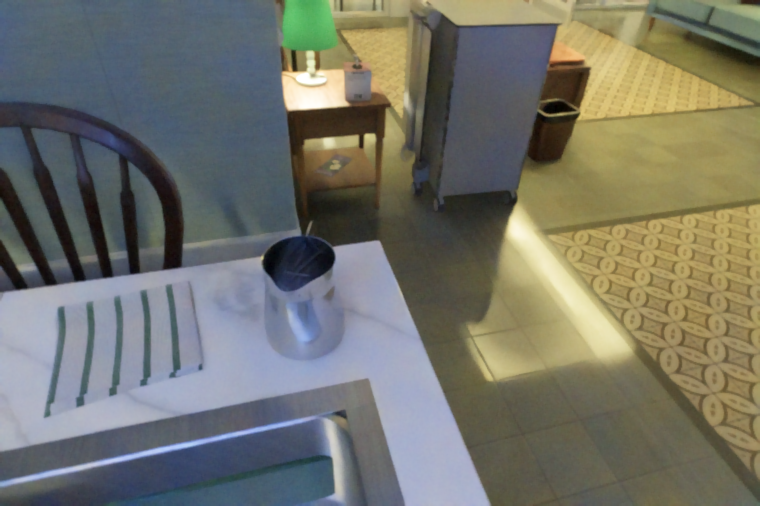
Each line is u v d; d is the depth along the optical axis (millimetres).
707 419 1534
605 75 4059
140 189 1775
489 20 1898
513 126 2181
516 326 1819
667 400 1585
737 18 4215
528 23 1880
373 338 562
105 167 1692
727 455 1441
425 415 486
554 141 2762
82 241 1846
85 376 501
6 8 1344
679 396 1598
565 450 1438
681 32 5223
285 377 517
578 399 1578
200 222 1926
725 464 1419
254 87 1651
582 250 2193
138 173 1735
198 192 1842
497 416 1520
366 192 2519
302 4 1914
